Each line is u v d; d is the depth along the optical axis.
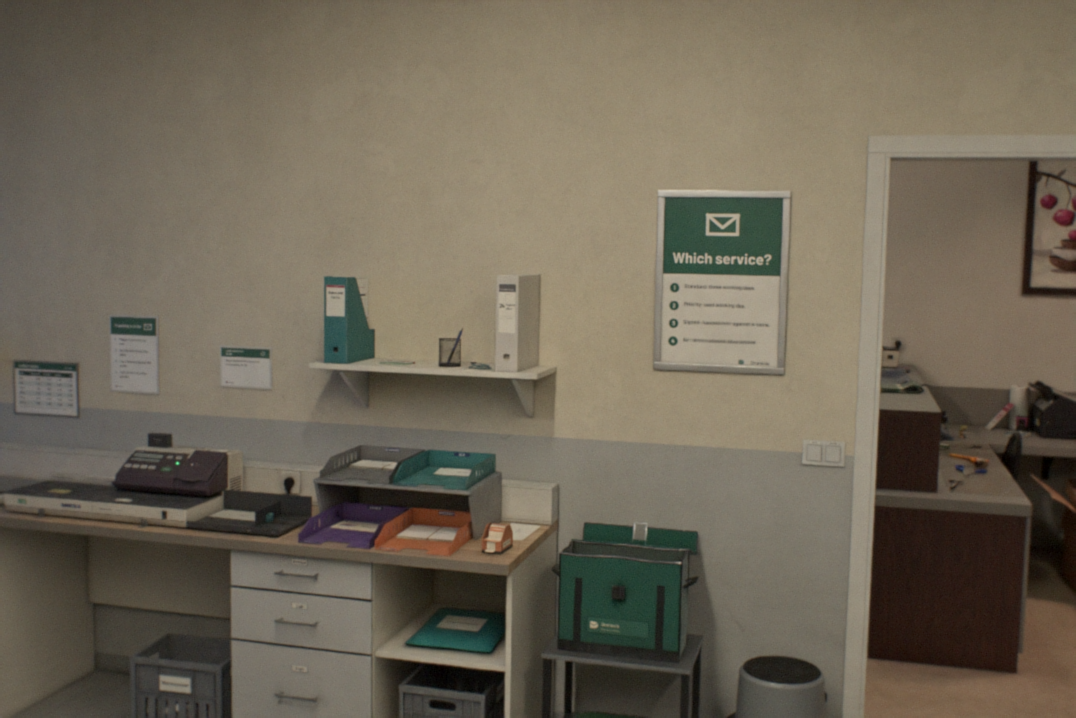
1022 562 4.885
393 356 4.327
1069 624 5.602
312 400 4.431
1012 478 5.431
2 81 4.670
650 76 3.987
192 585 4.584
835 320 3.896
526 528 4.046
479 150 4.170
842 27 3.808
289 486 4.324
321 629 3.811
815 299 3.907
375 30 4.234
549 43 4.069
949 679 4.850
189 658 4.346
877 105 3.801
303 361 4.426
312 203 4.359
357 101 4.276
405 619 4.058
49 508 4.073
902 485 5.111
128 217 4.572
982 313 7.055
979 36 3.701
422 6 4.179
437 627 3.914
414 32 4.195
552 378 4.173
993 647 4.946
